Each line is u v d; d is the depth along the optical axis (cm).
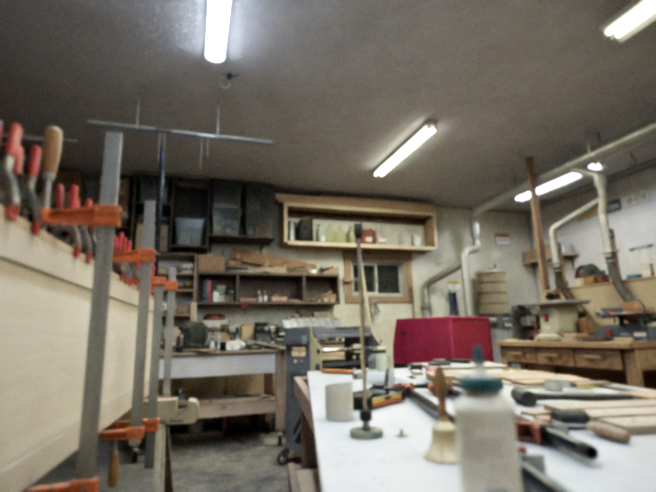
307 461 235.6
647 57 300.0
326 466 73.4
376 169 483.4
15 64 289.7
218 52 273.4
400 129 396.6
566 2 247.5
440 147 437.5
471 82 324.6
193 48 278.4
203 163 462.0
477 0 244.2
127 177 496.1
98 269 87.1
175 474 307.9
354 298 566.9
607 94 346.3
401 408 128.0
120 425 150.7
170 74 305.1
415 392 137.2
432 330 305.8
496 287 584.1
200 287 511.5
